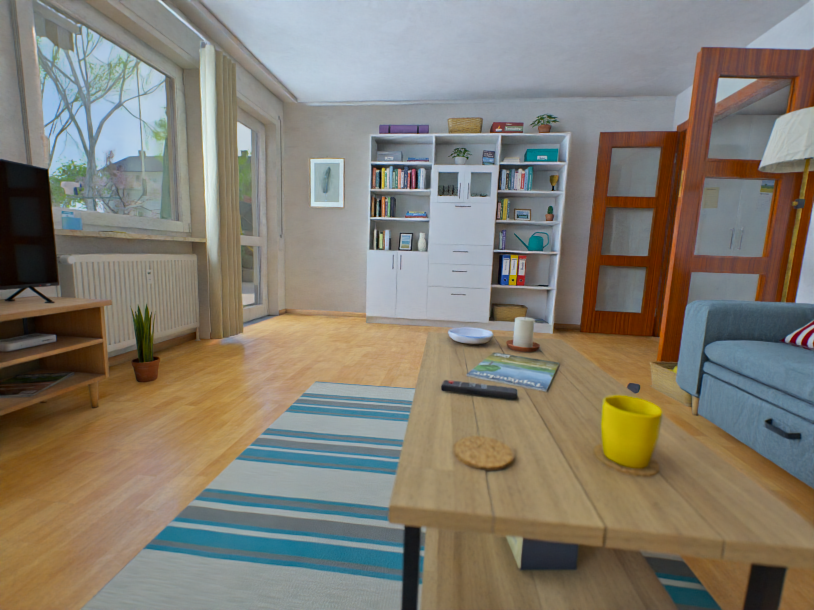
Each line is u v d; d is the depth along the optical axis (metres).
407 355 2.863
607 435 0.603
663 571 0.938
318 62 3.298
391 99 4.042
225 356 2.674
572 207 3.978
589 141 3.871
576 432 0.709
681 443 0.681
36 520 1.047
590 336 3.800
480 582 0.700
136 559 0.920
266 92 3.839
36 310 1.438
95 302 1.675
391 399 1.976
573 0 2.394
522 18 2.592
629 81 3.451
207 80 2.694
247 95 3.502
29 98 1.745
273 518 1.075
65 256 1.929
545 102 3.875
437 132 4.052
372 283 4.013
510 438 0.677
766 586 0.497
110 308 2.241
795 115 1.897
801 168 2.109
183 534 1.005
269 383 2.170
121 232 2.251
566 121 3.874
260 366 2.476
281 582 0.870
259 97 3.711
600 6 2.442
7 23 1.647
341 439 1.539
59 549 0.952
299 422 1.677
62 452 1.389
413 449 0.627
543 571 0.729
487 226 3.781
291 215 4.386
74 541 0.979
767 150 2.024
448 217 3.818
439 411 0.782
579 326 4.121
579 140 3.882
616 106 3.796
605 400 0.621
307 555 0.950
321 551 0.964
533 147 3.924
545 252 3.762
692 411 1.934
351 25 2.740
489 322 3.928
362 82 3.659
